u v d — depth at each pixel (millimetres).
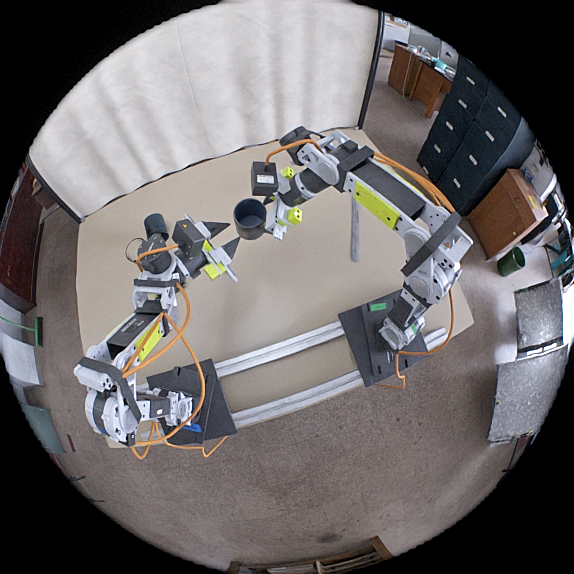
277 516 1161
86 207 881
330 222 889
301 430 1360
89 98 432
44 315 1551
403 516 1097
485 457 1181
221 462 1290
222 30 443
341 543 1043
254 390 724
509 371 1078
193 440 622
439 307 794
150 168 895
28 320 1528
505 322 1524
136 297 464
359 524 1110
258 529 1115
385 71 2643
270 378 735
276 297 809
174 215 906
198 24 368
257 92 752
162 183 959
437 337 730
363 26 483
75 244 1754
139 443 323
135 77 481
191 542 1007
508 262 1500
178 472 1250
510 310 1553
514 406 940
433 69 1576
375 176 367
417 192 347
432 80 1772
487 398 1353
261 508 1183
